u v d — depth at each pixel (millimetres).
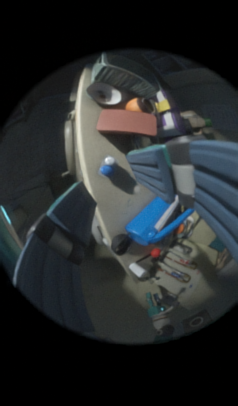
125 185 254
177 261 526
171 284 371
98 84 87
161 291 344
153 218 270
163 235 234
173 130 221
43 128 406
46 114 333
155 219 269
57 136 586
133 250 326
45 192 510
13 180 274
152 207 316
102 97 127
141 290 383
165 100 151
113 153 210
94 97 115
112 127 158
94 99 114
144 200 322
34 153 439
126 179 253
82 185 58
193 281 322
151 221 262
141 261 391
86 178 180
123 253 249
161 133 264
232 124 148
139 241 262
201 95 170
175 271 449
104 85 100
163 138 363
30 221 392
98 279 481
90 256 731
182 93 254
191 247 600
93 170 184
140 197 304
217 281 207
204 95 154
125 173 247
